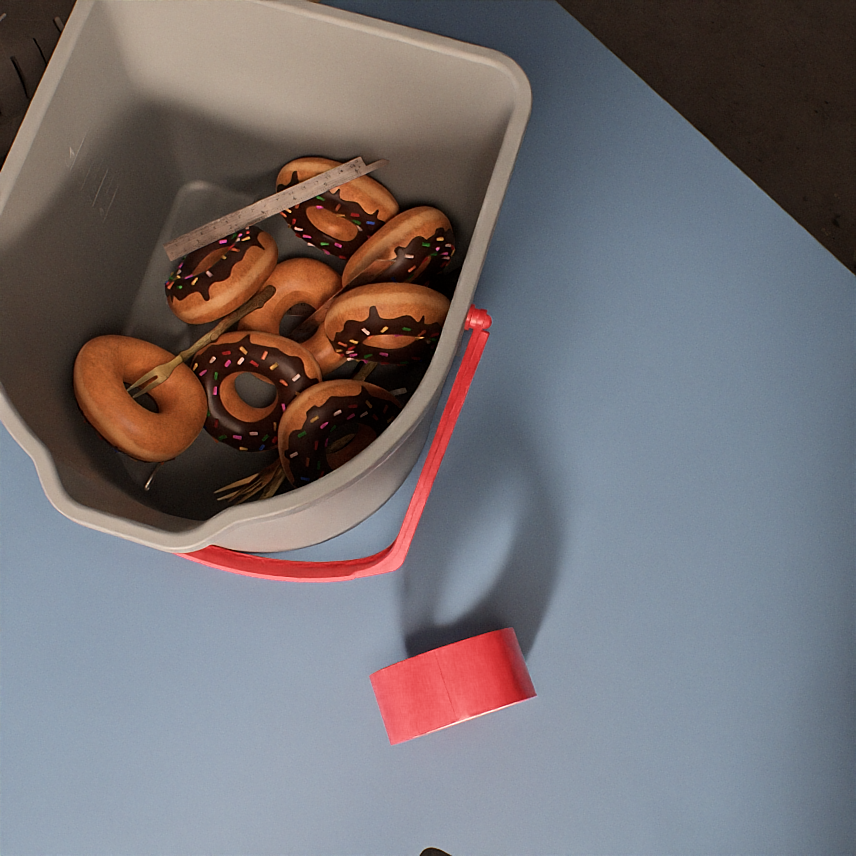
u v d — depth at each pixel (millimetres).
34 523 958
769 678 926
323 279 952
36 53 1064
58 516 959
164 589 944
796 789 905
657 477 967
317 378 914
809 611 939
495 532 955
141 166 933
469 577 946
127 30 833
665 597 942
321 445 883
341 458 924
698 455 971
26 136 754
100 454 890
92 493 730
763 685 925
